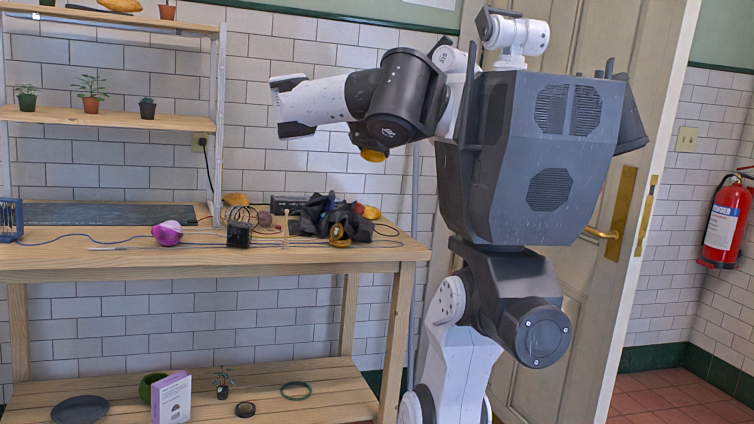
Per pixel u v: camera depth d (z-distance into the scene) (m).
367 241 1.659
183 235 1.571
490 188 0.942
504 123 0.903
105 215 1.672
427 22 2.091
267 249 1.526
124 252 1.397
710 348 2.906
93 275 1.399
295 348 2.261
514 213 0.955
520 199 0.945
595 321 1.625
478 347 1.200
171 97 1.867
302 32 1.950
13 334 1.788
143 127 1.542
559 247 1.772
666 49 1.405
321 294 2.236
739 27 2.583
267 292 2.159
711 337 2.902
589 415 1.645
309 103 1.078
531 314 0.938
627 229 1.517
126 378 1.906
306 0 1.930
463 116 0.958
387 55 1.014
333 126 2.074
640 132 1.099
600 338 1.606
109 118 1.565
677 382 2.892
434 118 1.001
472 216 1.015
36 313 1.904
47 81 1.739
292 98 1.099
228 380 1.955
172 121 1.639
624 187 1.523
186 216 1.745
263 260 1.491
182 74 1.860
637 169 1.486
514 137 0.891
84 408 1.720
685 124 2.624
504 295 0.980
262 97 1.963
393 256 1.616
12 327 1.781
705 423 2.546
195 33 1.621
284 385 1.942
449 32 2.115
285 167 2.055
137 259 1.383
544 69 1.871
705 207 2.807
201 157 1.949
